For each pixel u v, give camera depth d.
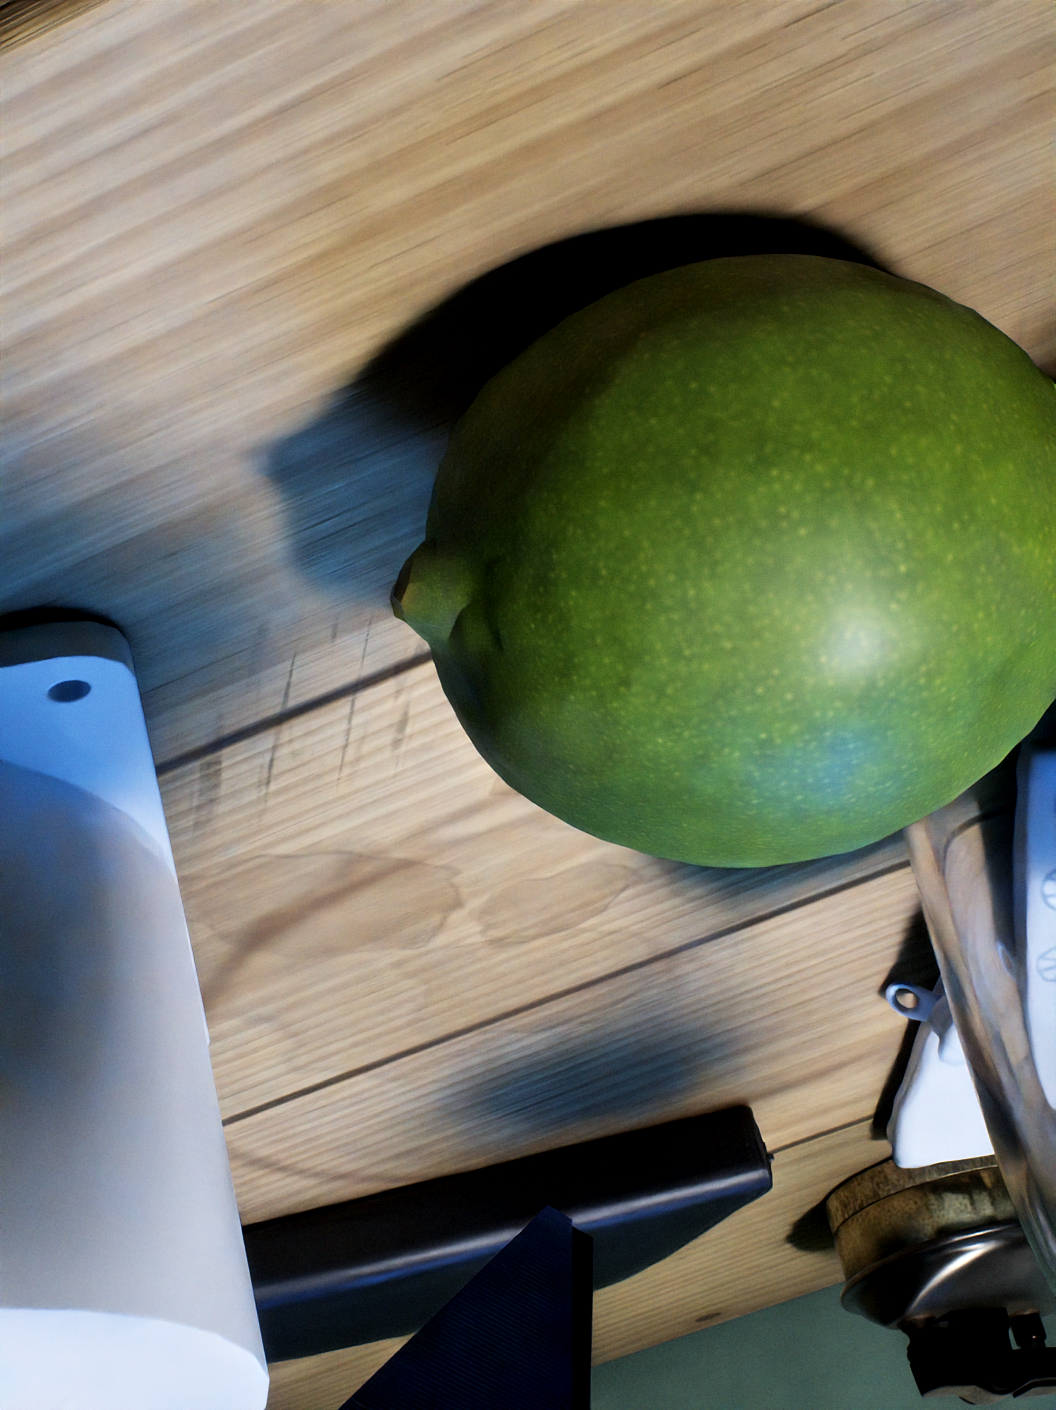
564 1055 0.461
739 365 0.236
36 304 0.251
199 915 0.378
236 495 0.287
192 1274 0.300
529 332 0.273
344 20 0.228
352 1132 0.471
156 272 0.251
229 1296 0.308
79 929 0.311
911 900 0.434
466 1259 0.495
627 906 0.410
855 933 0.441
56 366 0.260
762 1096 0.503
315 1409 0.633
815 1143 0.538
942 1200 0.549
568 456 0.238
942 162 0.264
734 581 0.232
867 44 0.246
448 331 0.270
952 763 0.248
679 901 0.413
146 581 0.298
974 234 0.276
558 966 0.425
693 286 0.246
